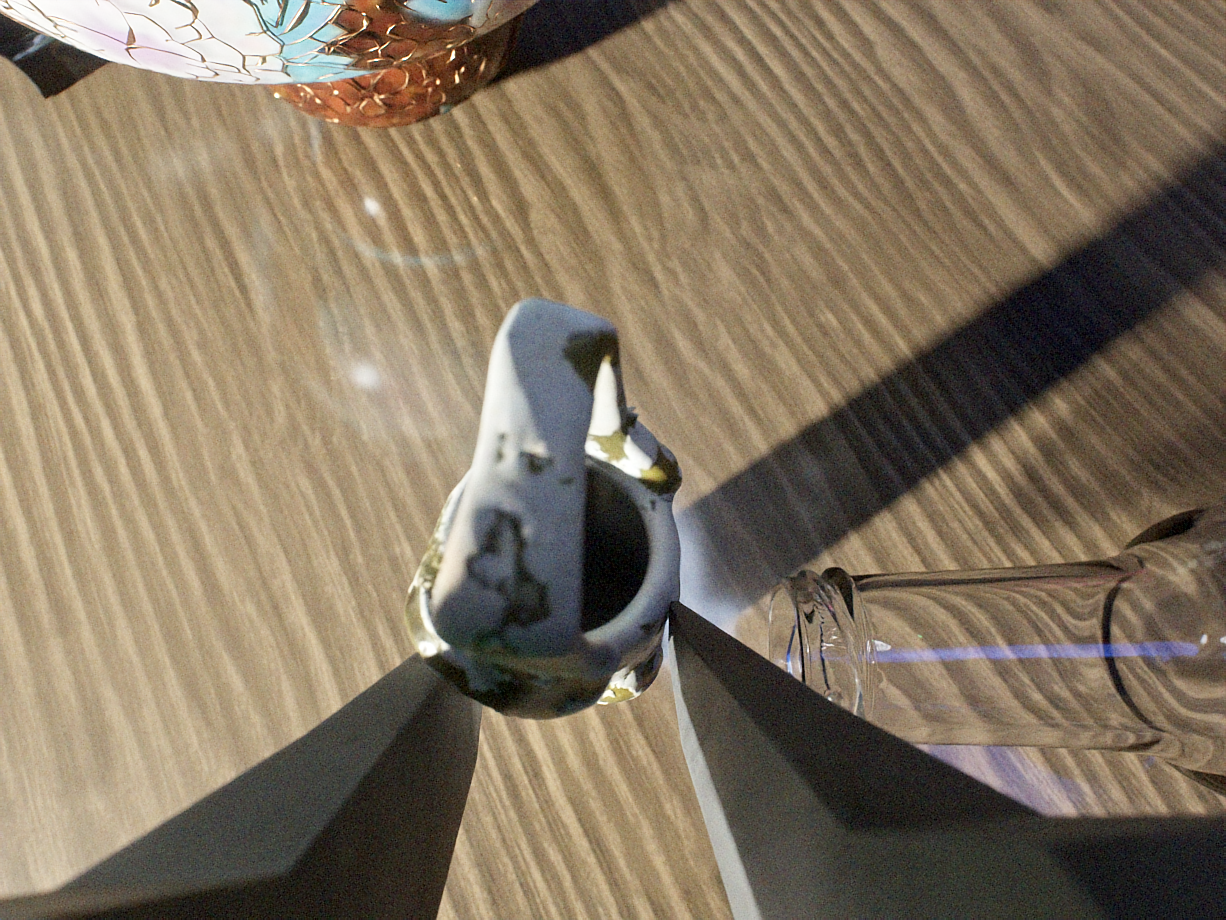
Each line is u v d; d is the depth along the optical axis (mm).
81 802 163
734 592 178
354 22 135
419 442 195
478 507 51
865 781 58
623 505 100
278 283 215
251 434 196
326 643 175
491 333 207
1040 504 185
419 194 226
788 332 205
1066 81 238
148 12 126
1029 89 237
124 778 165
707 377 200
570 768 164
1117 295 207
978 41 245
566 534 51
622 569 152
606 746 165
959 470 188
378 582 181
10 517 189
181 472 193
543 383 55
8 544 186
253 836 53
